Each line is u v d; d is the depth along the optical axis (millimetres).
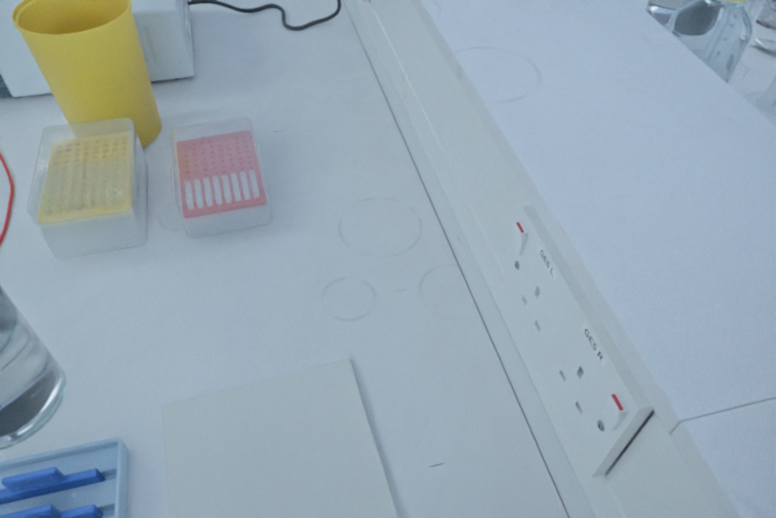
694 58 399
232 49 825
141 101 643
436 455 446
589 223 293
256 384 476
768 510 203
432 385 485
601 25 426
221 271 561
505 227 444
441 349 508
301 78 780
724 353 245
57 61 572
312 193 634
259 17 887
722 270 274
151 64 739
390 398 477
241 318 526
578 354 342
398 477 435
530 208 382
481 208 487
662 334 250
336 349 506
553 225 298
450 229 581
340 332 518
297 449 441
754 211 301
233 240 587
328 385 477
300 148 684
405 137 693
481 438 456
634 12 440
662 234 289
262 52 821
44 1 610
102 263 564
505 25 424
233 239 588
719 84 378
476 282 531
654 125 348
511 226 432
